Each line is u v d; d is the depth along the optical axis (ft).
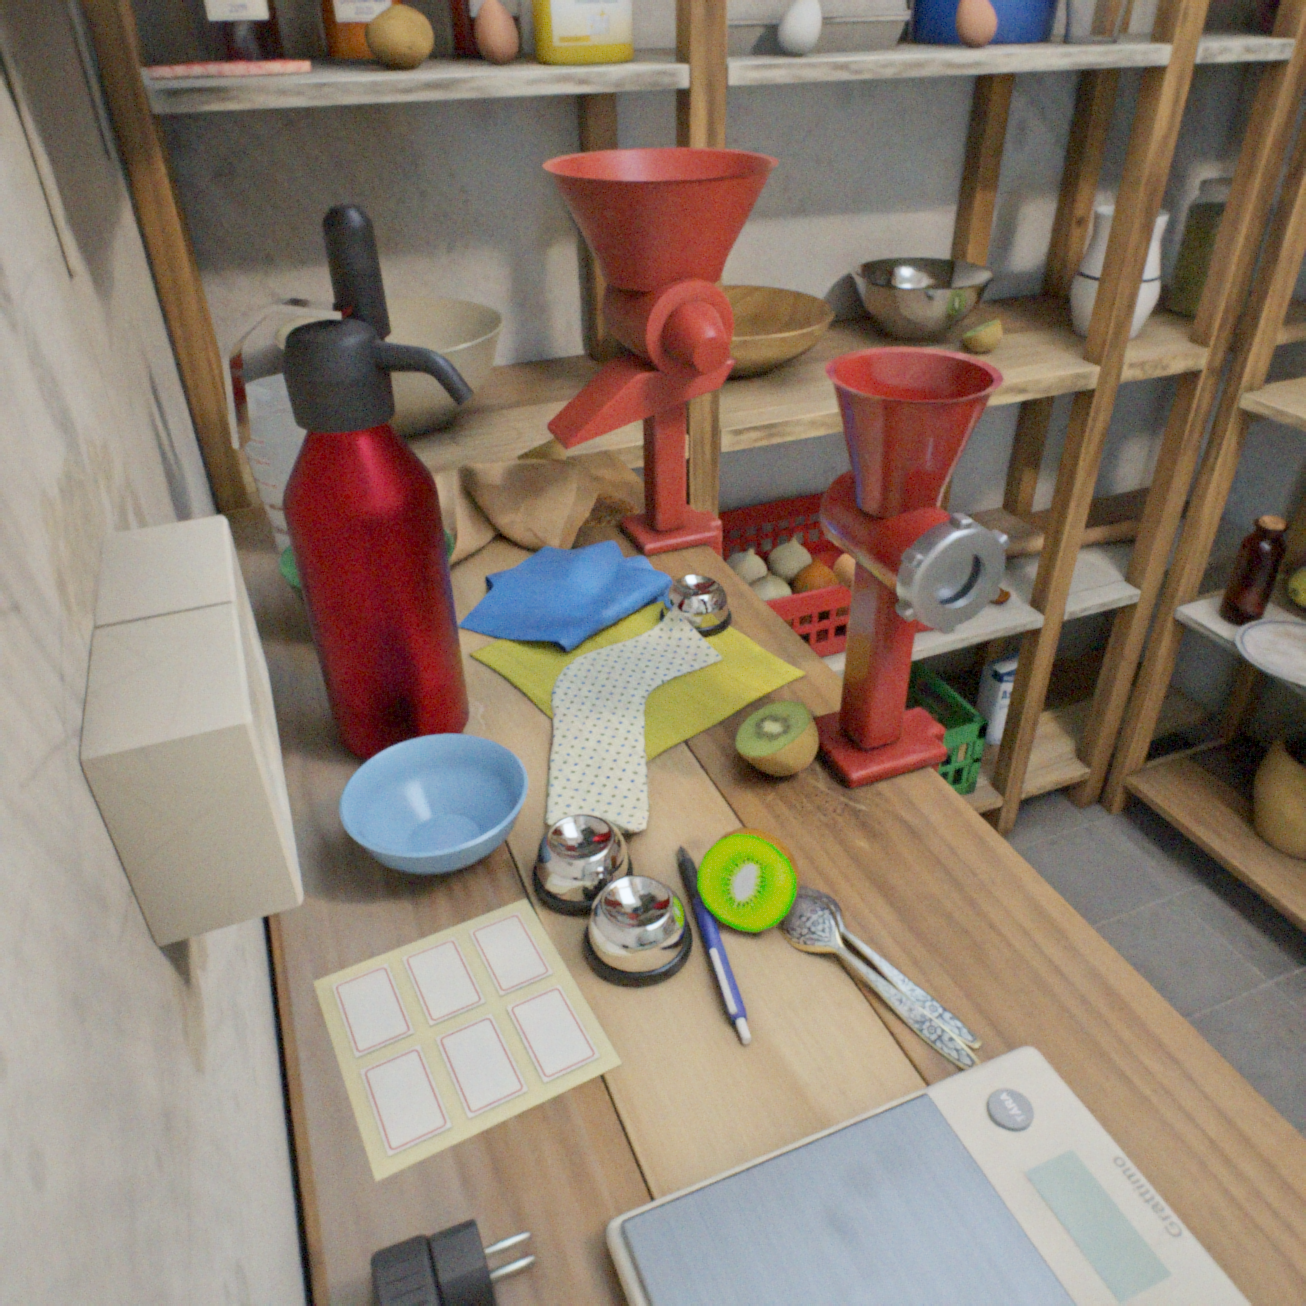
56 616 0.901
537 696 2.478
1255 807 5.661
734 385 4.440
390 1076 1.612
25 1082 0.575
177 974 1.044
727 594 2.899
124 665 0.976
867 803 2.145
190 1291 0.814
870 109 4.811
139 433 1.821
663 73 3.250
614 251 2.598
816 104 4.701
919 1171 1.403
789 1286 1.281
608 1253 1.386
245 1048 1.374
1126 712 6.670
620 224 2.511
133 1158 0.746
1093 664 7.148
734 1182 1.394
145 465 1.797
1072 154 5.291
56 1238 0.566
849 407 1.801
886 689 2.140
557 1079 1.606
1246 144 4.404
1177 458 5.101
